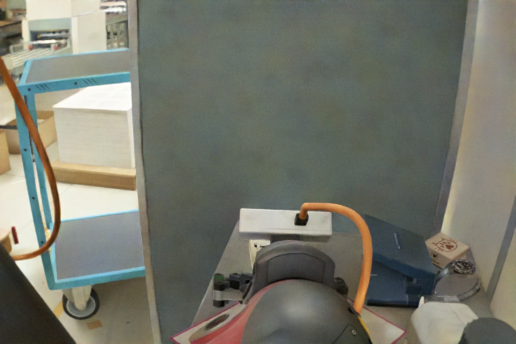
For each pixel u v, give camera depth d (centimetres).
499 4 75.4
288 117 100.3
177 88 102.0
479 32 88.8
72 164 309.7
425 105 93.7
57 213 41.5
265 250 38.1
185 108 103.6
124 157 302.2
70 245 198.6
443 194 100.3
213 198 111.5
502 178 72.1
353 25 89.9
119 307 200.7
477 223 83.5
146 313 198.3
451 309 36.9
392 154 99.4
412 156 98.7
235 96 100.5
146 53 99.9
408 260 67.4
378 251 66.6
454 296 70.5
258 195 109.1
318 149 102.0
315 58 94.1
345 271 77.9
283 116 100.4
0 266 21.5
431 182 100.2
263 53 95.6
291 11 91.0
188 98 102.5
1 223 258.5
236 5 92.4
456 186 102.1
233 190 109.7
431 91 92.3
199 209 113.4
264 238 48.3
